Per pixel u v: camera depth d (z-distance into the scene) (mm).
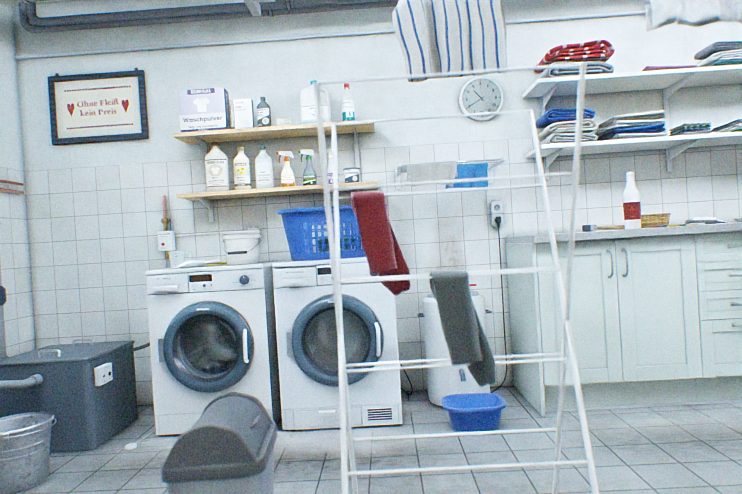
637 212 2675
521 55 3276
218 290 2716
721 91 3243
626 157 3263
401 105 3300
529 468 2119
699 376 2690
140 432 2846
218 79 3332
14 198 3270
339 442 2523
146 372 3364
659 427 2467
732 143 3195
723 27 3239
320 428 2733
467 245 3297
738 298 2689
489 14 1887
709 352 2688
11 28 3336
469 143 3290
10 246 3209
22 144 3372
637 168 3262
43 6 3360
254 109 3327
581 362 2715
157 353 2732
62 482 2260
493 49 1885
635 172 3263
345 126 3105
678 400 2759
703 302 2686
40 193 3372
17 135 3332
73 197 3366
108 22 3194
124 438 2766
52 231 3372
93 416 2635
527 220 3285
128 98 3337
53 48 3360
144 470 2334
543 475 2051
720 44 2997
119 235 3360
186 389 2729
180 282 2720
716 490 1855
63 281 3373
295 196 3325
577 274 2711
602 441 2345
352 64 3307
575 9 3263
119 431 2875
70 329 3375
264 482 1413
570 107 3270
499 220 3213
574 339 2715
